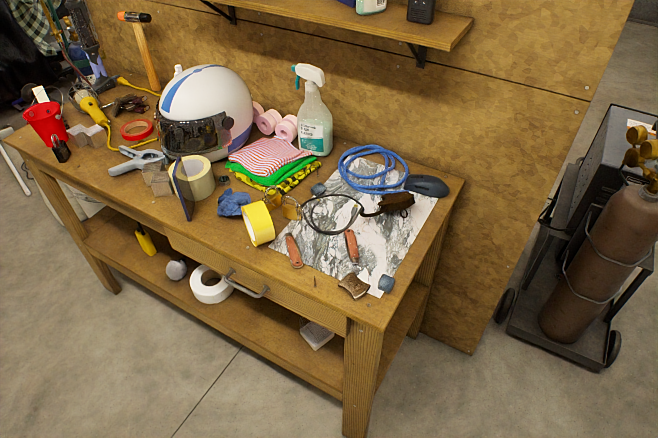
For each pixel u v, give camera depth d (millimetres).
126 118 1511
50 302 2027
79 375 1766
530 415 1627
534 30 911
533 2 878
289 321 1492
